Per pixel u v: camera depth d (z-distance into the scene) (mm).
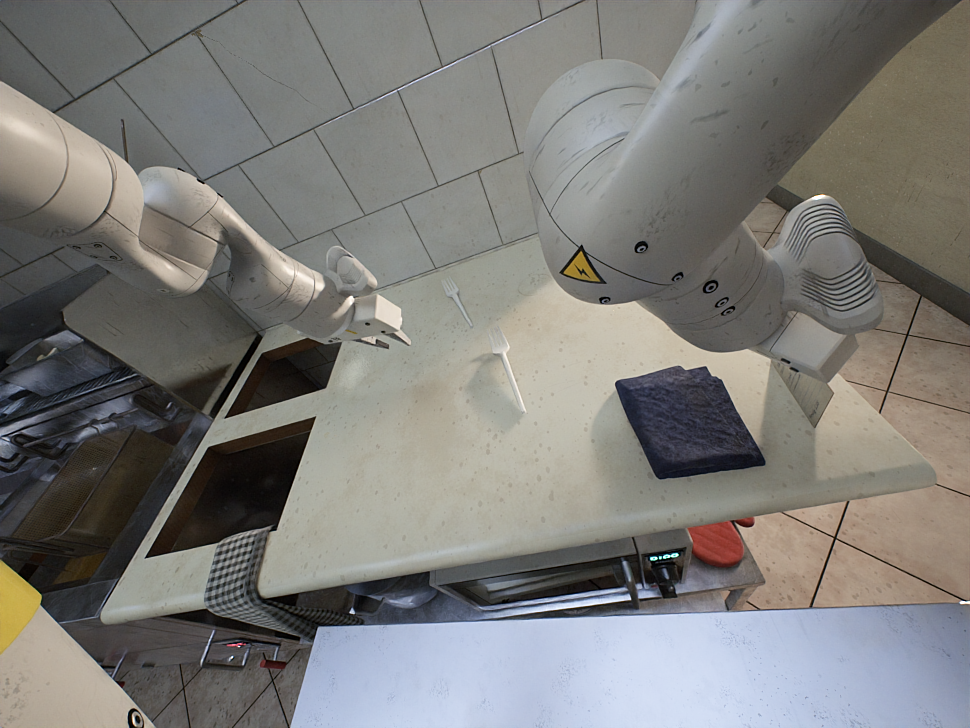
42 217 196
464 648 436
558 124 145
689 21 686
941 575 937
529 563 616
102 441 1074
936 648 318
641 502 447
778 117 102
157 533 703
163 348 856
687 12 677
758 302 217
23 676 97
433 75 724
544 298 783
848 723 308
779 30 88
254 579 552
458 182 869
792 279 228
